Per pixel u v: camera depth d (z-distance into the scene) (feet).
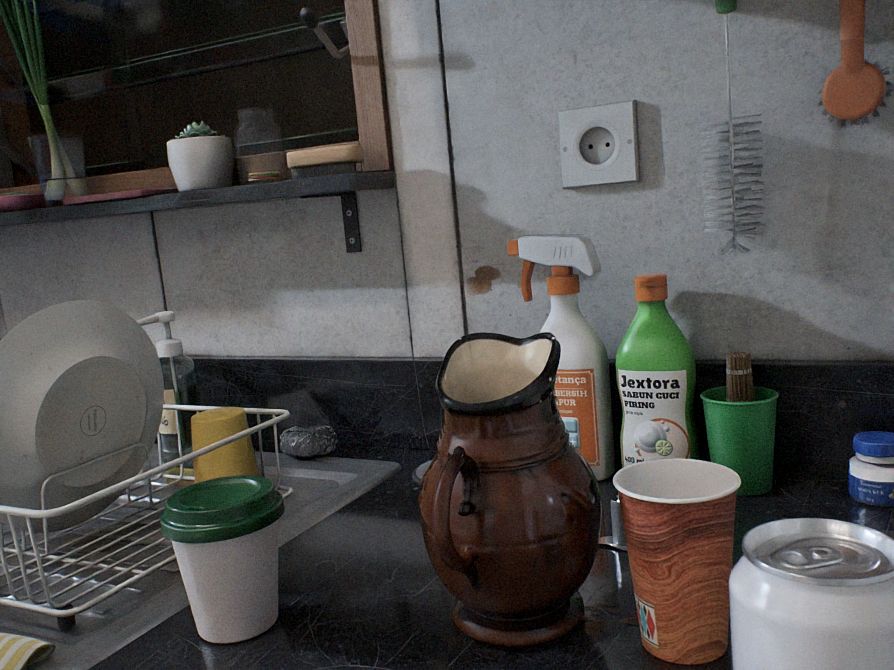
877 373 2.609
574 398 2.836
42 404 2.483
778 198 2.713
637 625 1.928
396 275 3.441
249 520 1.946
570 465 1.855
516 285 3.199
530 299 2.939
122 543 2.768
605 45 2.877
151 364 2.927
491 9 3.041
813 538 1.083
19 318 4.621
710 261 2.848
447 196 3.264
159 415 3.016
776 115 2.671
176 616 2.187
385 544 2.520
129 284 4.176
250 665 1.913
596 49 2.893
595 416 2.832
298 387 3.702
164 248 4.019
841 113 2.456
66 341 2.577
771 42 2.639
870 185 2.586
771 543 1.077
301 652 1.947
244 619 2.004
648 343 2.706
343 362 3.561
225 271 3.868
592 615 1.991
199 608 2.003
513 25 3.014
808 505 2.524
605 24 2.864
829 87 2.459
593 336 2.839
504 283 3.221
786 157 2.680
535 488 1.791
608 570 2.215
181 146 3.450
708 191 2.700
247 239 3.772
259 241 3.742
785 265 2.741
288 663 1.905
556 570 1.804
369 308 3.534
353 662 1.883
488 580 1.808
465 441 1.837
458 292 3.321
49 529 2.675
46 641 2.106
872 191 2.587
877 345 2.660
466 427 1.828
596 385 2.818
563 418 2.868
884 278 2.616
